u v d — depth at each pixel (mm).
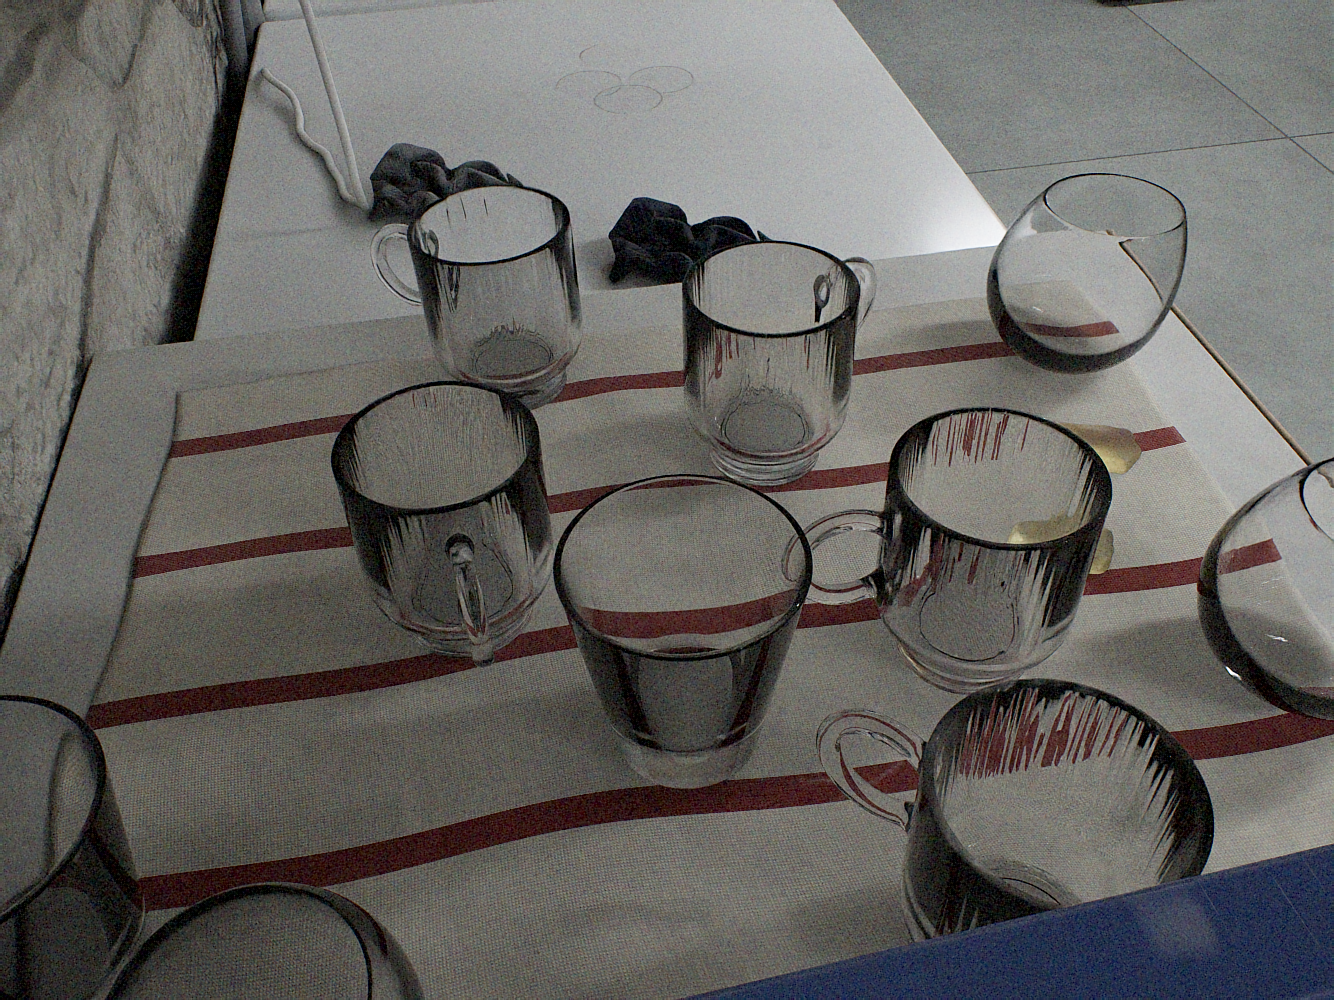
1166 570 519
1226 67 3025
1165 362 630
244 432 608
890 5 3398
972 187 877
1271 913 148
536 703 475
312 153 948
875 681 479
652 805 439
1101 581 515
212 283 810
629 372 635
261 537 550
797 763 451
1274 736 454
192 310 898
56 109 671
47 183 642
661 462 581
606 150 937
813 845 425
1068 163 2676
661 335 659
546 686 481
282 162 938
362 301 788
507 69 1058
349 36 1124
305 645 501
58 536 556
